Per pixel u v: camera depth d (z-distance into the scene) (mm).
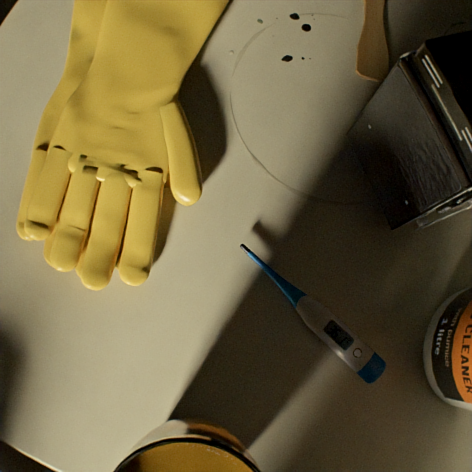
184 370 329
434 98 234
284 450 323
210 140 359
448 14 395
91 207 332
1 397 318
